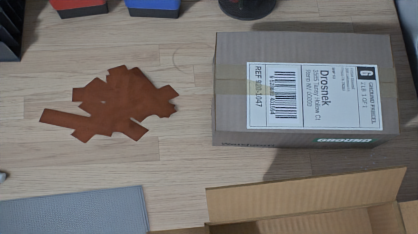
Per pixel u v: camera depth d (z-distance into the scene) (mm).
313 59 703
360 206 650
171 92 806
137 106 790
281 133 679
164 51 829
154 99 797
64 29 837
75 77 813
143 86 804
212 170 774
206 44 834
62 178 766
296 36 713
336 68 699
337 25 848
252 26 845
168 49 830
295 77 694
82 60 822
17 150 777
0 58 812
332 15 854
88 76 814
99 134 783
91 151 779
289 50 707
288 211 633
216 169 775
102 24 841
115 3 853
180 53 828
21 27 833
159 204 758
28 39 831
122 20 844
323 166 779
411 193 769
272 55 704
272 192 597
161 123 794
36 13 845
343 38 714
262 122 676
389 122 680
